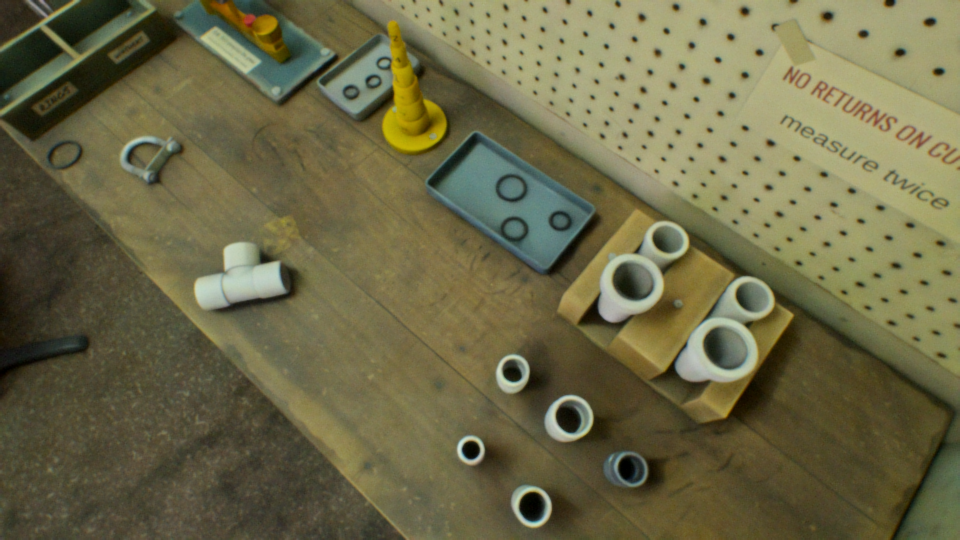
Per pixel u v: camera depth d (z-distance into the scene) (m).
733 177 0.532
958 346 0.496
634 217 0.608
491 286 0.658
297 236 0.691
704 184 0.574
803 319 0.634
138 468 1.444
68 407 1.512
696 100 0.494
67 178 0.733
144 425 1.488
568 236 0.680
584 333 0.623
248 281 0.626
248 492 1.415
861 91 0.382
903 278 0.481
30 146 0.756
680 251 0.556
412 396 0.608
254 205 0.710
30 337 1.596
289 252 0.682
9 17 2.121
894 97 0.369
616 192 0.707
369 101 0.771
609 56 0.525
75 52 0.747
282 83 0.776
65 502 1.414
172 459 1.451
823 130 0.425
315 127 0.759
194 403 1.509
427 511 0.560
